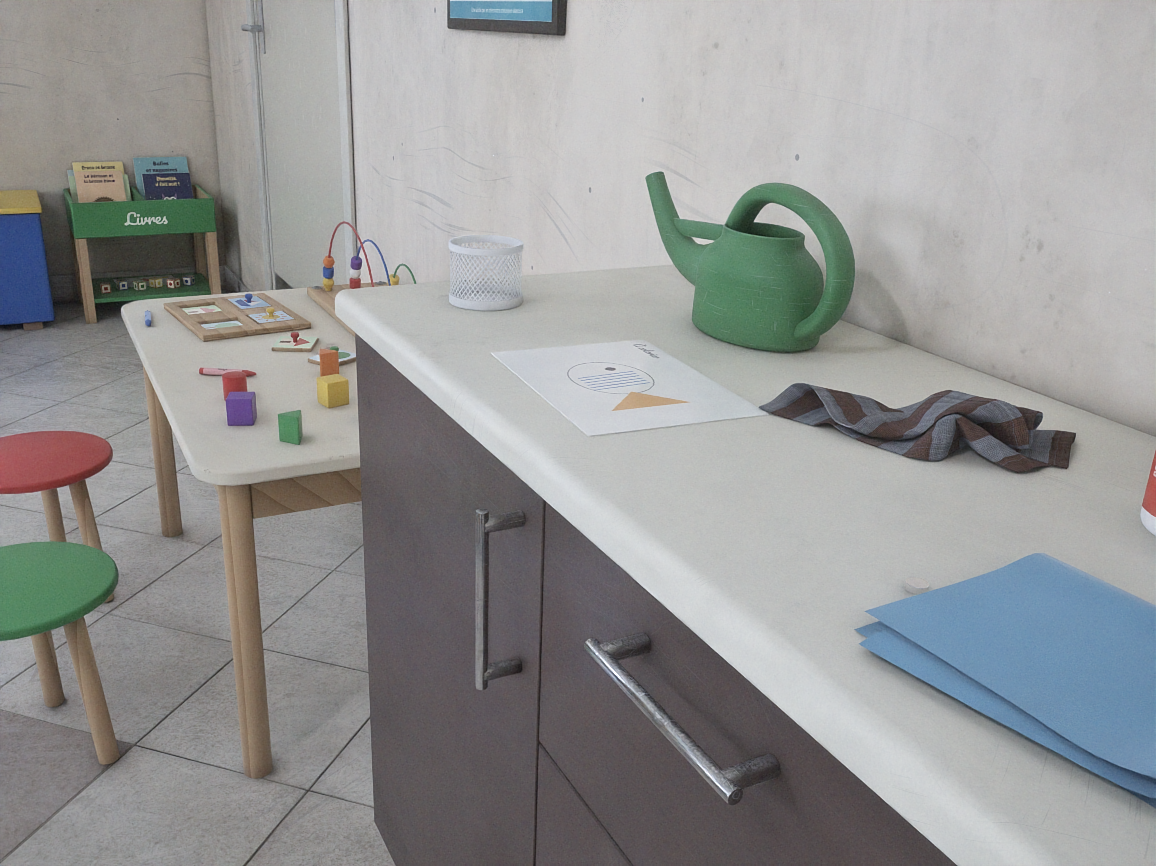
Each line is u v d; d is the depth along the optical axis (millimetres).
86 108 3880
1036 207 866
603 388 850
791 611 536
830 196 1082
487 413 797
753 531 620
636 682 609
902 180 992
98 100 3889
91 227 3682
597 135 1486
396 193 2290
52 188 3917
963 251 939
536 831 868
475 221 1920
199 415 1557
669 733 570
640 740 681
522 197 1731
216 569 2161
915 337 1004
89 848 1434
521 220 1746
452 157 1977
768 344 960
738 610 538
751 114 1177
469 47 1839
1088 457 751
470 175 1912
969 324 944
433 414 955
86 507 1960
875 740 449
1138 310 799
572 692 766
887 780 443
